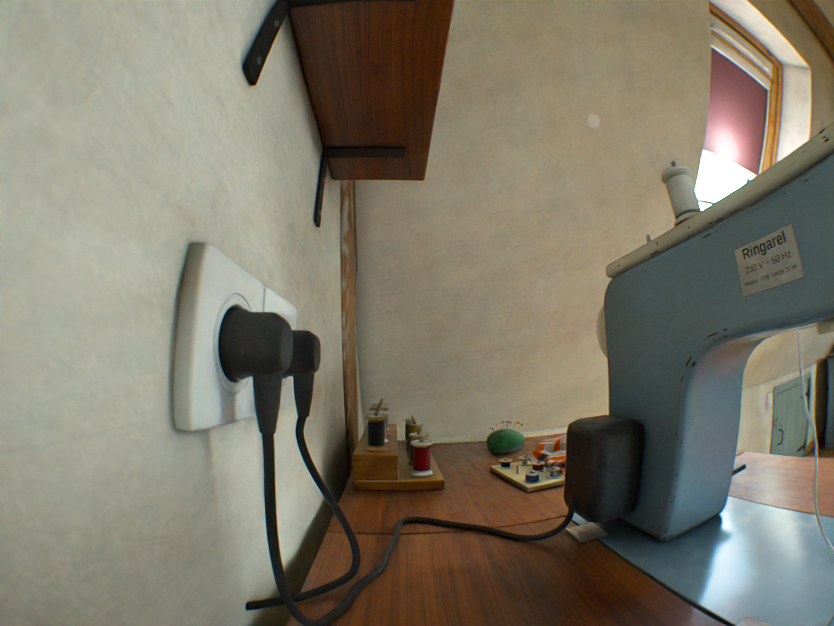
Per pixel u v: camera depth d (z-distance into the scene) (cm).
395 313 80.0
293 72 23.5
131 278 8.9
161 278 10.7
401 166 42.7
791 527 9.5
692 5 37.8
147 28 6.5
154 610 6.2
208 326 13.0
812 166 7.5
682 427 18.8
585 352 89.7
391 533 27.4
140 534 7.3
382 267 73.8
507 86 54.6
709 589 9.6
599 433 22.8
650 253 24.2
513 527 27.3
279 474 23.4
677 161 60.8
